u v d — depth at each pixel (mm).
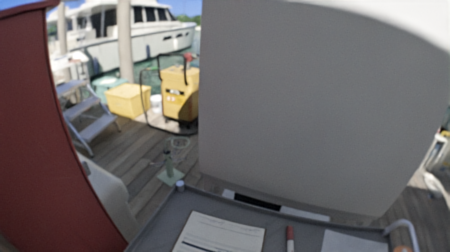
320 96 470
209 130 667
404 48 306
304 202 651
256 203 1010
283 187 656
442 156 1496
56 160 230
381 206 517
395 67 340
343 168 528
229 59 525
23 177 164
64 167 248
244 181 715
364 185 518
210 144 695
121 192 851
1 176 124
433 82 287
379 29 322
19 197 152
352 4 327
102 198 740
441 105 291
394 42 315
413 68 312
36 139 189
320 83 455
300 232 451
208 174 775
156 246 396
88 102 1988
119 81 2987
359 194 540
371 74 382
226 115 613
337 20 364
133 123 2539
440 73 263
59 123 230
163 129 2401
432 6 197
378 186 495
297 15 401
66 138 248
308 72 456
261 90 531
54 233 213
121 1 2785
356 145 479
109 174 871
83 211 293
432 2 191
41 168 200
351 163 509
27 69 155
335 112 470
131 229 993
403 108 369
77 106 1876
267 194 710
